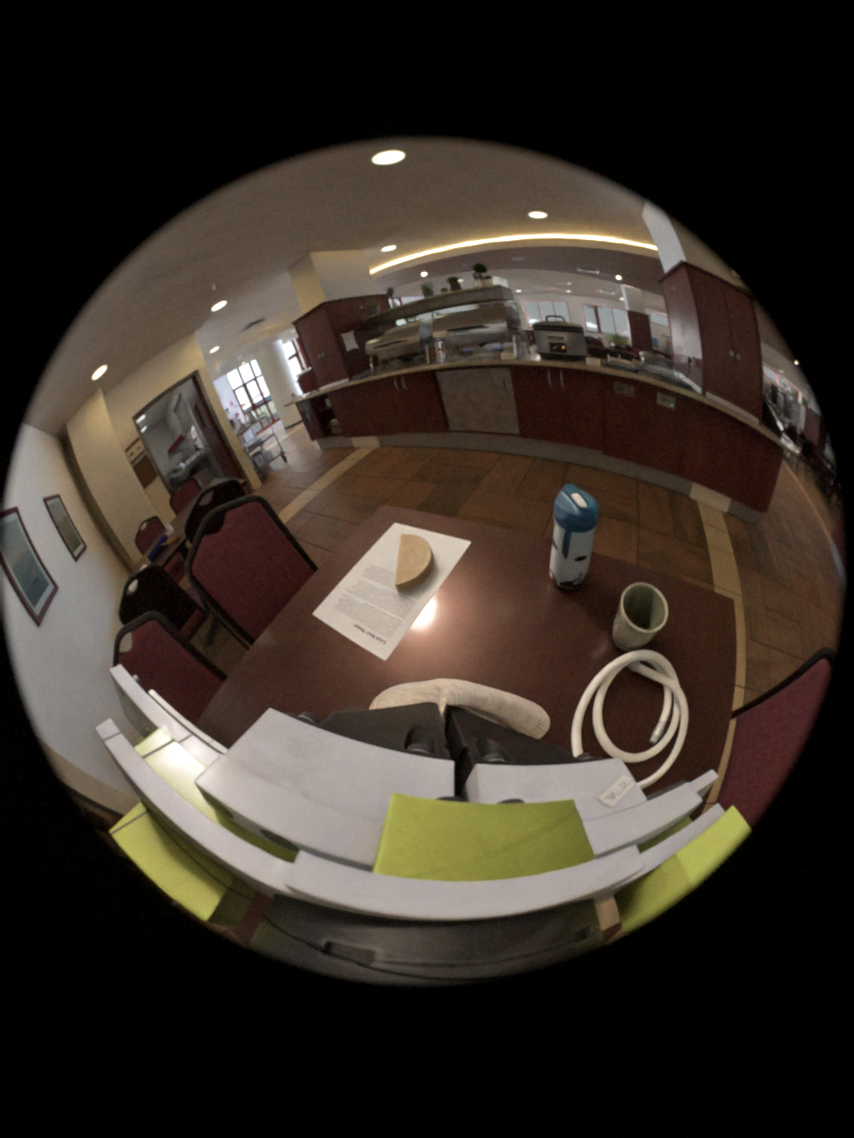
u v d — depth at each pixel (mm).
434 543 631
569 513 357
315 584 637
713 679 234
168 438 5237
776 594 593
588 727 295
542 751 62
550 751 62
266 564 867
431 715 91
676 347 1001
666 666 280
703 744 174
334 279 1722
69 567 596
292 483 3187
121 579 1587
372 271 2670
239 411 7070
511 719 135
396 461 2754
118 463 1413
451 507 1989
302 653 508
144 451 1868
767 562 760
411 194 541
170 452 4200
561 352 1311
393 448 3031
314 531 2241
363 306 2130
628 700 296
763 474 684
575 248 1251
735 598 820
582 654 376
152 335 919
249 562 817
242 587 799
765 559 784
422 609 518
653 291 1794
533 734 143
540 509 1755
